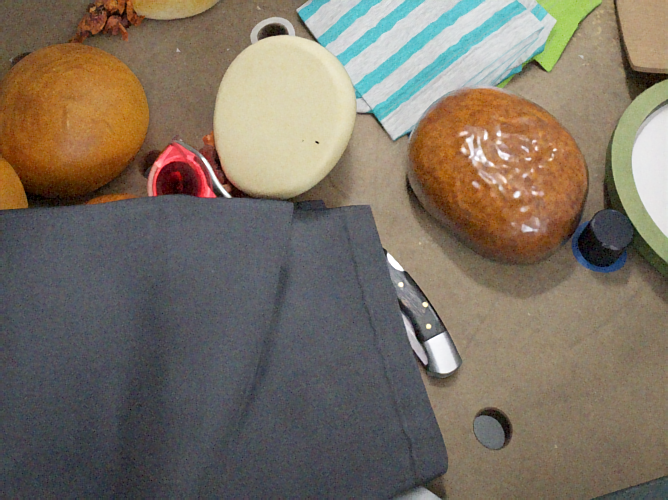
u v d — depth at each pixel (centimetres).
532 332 49.7
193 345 43.6
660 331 49.4
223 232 46.6
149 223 47.5
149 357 44.4
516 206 48.5
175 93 59.9
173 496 40.1
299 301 50.4
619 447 46.0
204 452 41.1
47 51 55.1
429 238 53.1
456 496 45.0
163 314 44.6
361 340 49.1
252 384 45.8
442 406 47.5
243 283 45.2
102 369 44.7
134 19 62.5
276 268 46.4
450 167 50.3
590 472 45.4
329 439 45.0
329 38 61.3
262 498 42.8
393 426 45.3
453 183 50.0
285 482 43.5
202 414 41.9
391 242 53.1
